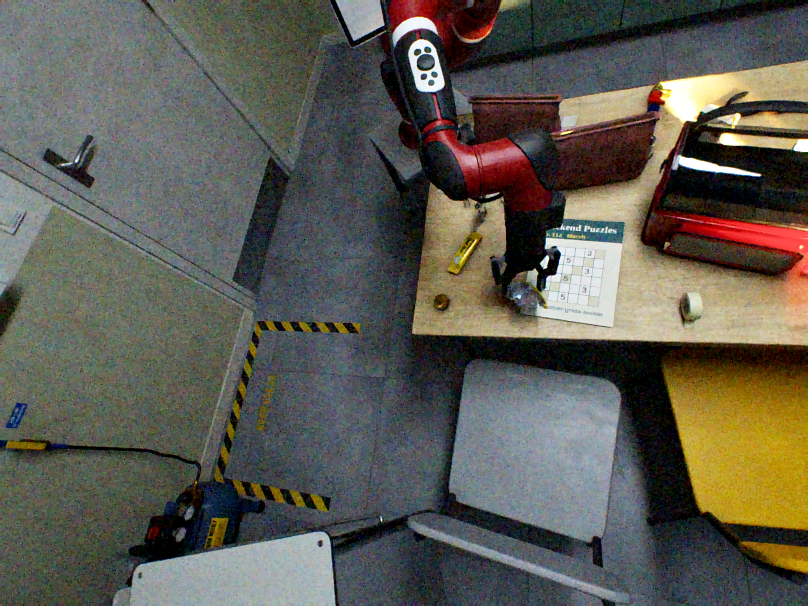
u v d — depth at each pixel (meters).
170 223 1.667
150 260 1.579
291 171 2.448
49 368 1.256
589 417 1.044
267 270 2.222
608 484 0.975
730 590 1.162
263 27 2.226
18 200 1.186
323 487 1.656
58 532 1.275
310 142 2.527
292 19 2.484
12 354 1.169
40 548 1.230
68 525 1.302
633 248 0.903
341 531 1.083
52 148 1.270
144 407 1.551
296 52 2.521
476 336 0.940
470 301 0.979
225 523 1.493
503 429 1.098
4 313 1.153
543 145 0.639
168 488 1.647
